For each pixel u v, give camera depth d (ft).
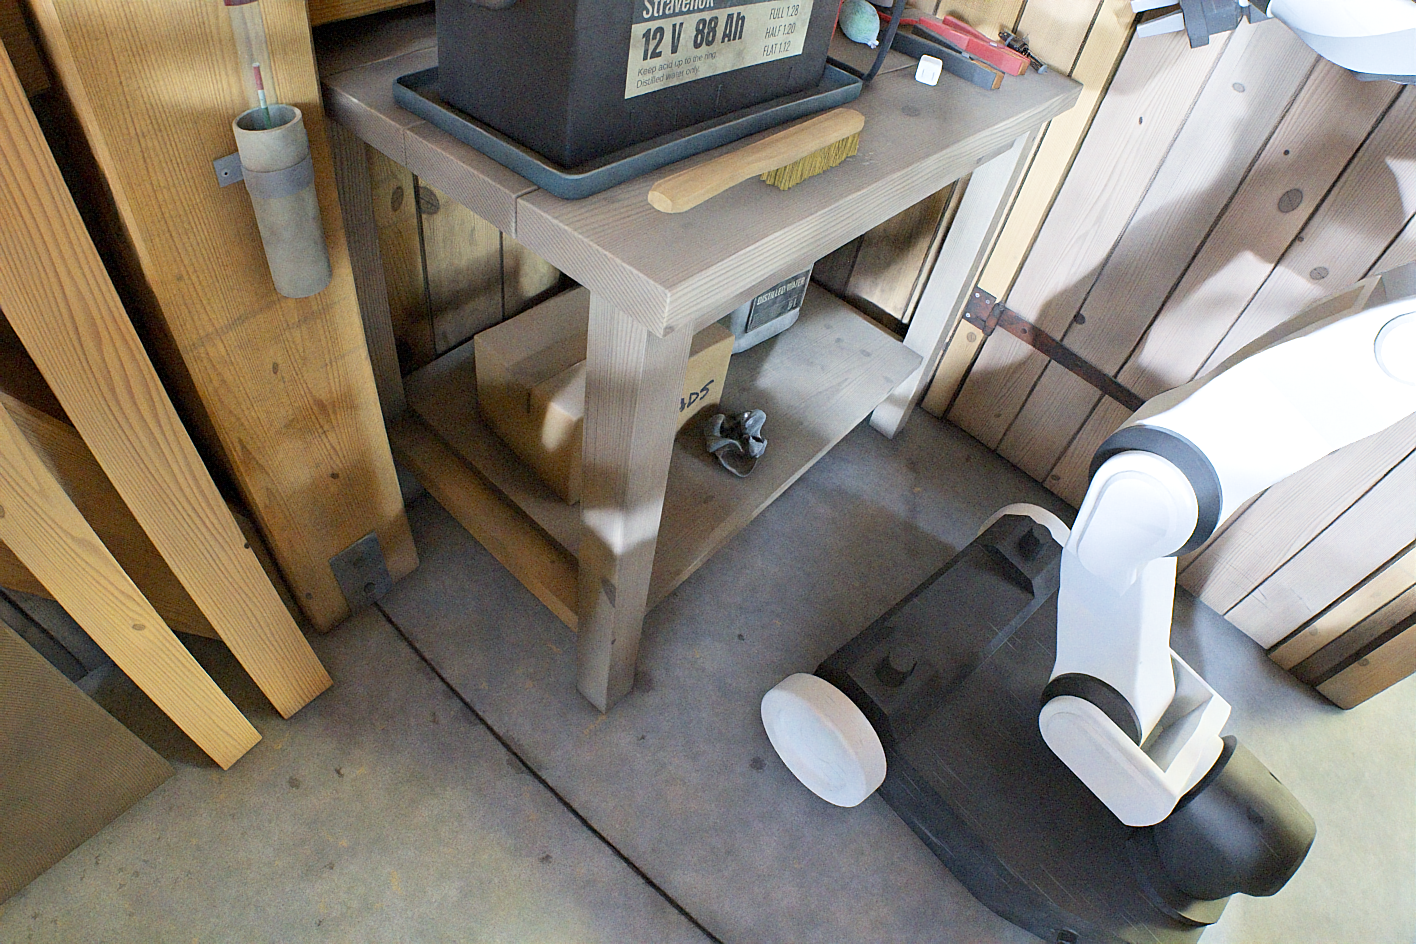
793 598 4.149
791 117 2.193
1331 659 4.045
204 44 1.600
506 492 3.391
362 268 2.931
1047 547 3.750
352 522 3.233
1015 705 3.281
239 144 1.746
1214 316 3.611
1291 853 2.350
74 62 1.386
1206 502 2.078
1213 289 3.543
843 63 2.625
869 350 4.474
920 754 3.067
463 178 1.804
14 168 1.471
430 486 3.544
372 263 2.958
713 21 1.825
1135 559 2.266
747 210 1.810
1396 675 3.761
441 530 4.057
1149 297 3.818
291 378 2.502
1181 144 3.277
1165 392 2.412
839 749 3.020
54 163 1.540
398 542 3.604
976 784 3.006
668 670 3.754
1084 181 3.720
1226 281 3.473
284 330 2.359
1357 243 2.940
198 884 2.667
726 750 3.525
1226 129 3.095
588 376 2.029
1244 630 4.404
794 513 4.536
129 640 2.322
